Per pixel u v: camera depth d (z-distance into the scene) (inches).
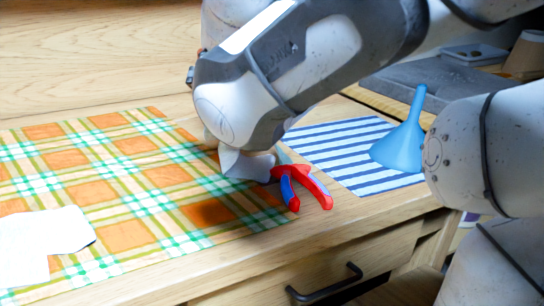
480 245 19.73
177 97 41.49
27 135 33.70
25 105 35.95
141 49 38.42
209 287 23.74
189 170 30.95
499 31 63.43
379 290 31.05
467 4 9.79
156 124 36.52
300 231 26.17
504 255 18.80
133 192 28.36
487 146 15.11
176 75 41.19
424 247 38.64
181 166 31.32
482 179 15.40
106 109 38.42
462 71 49.14
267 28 13.33
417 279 32.18
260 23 16.48
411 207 29.98
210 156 32.72
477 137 15.29
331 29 11.29
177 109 39.29
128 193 28.24
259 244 25.00
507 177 15.09
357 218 27.59
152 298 22.03
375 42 10.77
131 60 38.45
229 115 16.16
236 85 15.15
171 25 38.71
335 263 29.80
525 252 18.71
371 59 11.17
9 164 30.21
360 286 55.44
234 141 17.21
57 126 35.19
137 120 36.92
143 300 21.79
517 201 15.59
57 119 36.29
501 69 55.73
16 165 30.16
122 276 22.36
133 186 28.92
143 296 21.66
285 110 14.22
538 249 18.59
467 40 60.89
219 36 19.94
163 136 34.86
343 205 28.63
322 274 29.66
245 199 28.46
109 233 24.95
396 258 33.62
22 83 35.06
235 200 28.31
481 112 15.17
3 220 25.13
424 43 10.69
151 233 25.16
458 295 20.39
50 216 24.81
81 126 35.44
